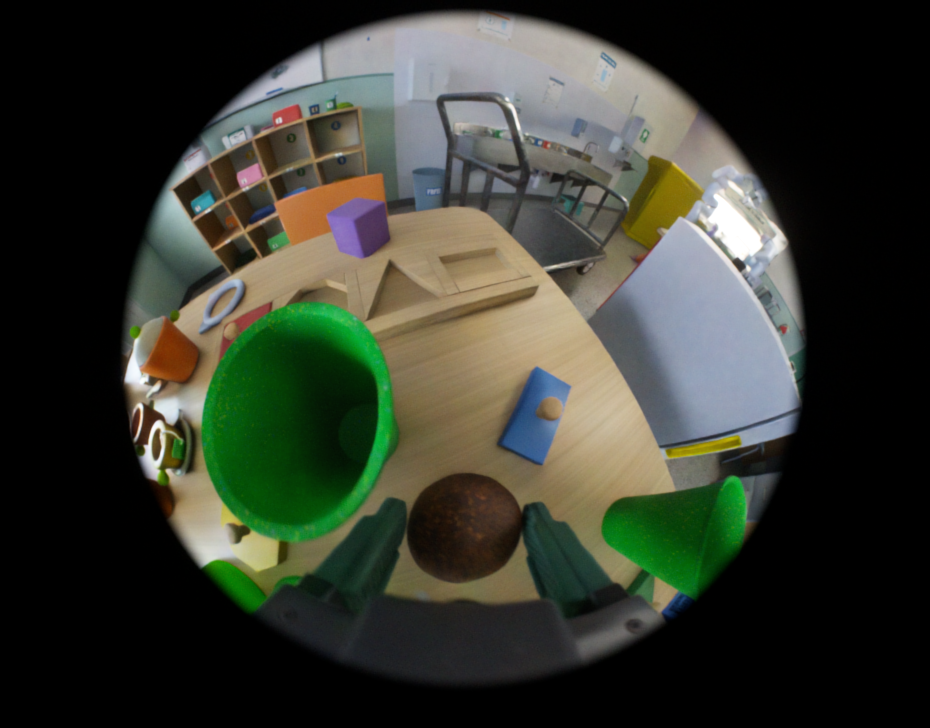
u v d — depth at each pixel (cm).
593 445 15.2
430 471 13.3
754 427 12.8
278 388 7.8
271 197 91.2
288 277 20.2
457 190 171.2
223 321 14.2
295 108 42.3
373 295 17.8
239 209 70.9
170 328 8.6
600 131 129.9
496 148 109.3
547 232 112.5
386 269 20.0
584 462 14.4
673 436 31.2
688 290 22.2
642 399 38.3
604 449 15.1
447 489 10.4
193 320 15.1
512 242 27.7
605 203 250.5
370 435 13.3
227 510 7.0
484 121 111.7
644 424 16.5
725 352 18.2
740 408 15.9
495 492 9.9
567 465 14.3
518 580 9.4
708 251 16.4
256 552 6.2
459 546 7.2
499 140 125.1
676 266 22.8
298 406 9.2
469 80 74.7
